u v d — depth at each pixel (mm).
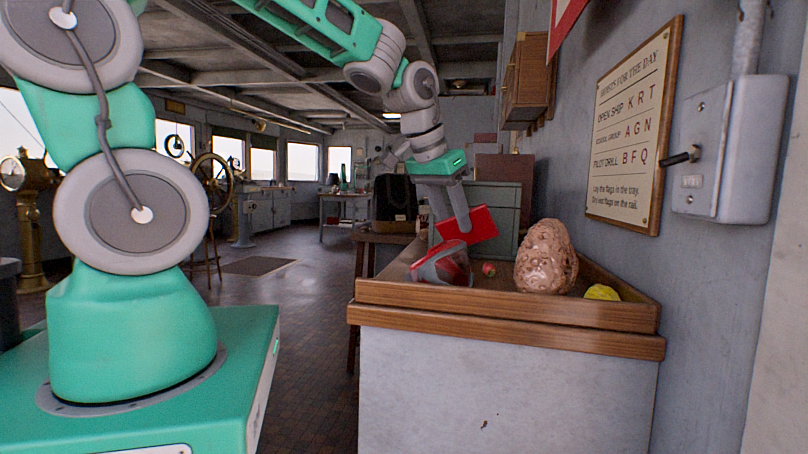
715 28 354
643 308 410
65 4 266
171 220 330
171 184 329
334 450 1471
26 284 3236
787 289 249
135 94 316
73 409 305
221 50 3501
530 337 435
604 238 613
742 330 298
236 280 3817
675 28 410
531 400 454
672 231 409
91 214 293
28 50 264
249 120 7163
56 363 310
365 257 5160
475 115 3393
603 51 670
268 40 3277
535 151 1351
